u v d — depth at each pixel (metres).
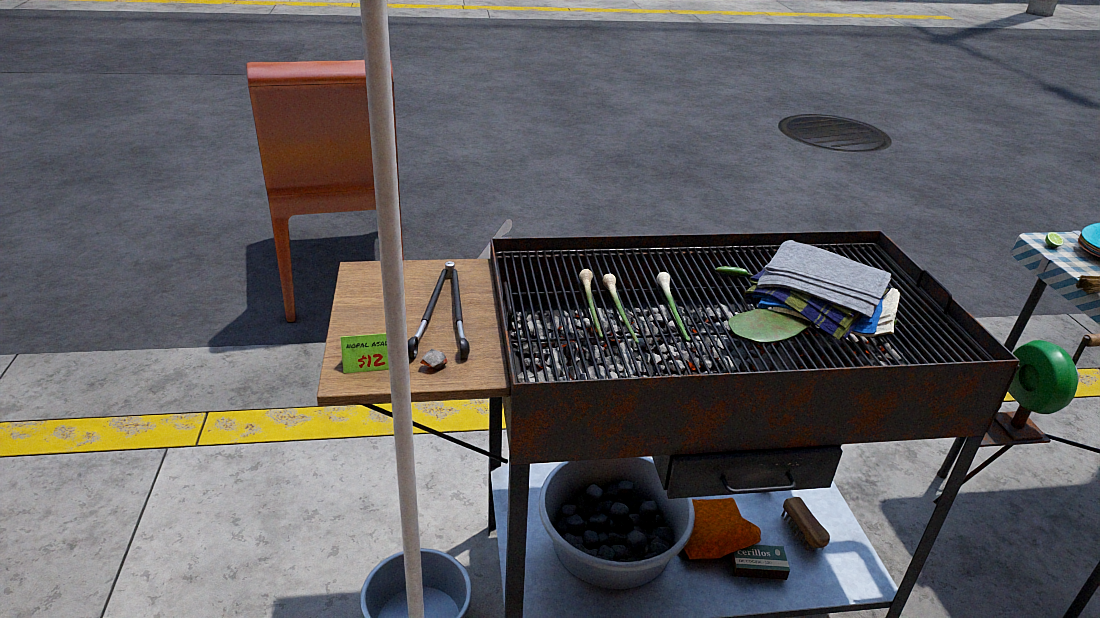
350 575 1.907
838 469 2.304
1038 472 2.336
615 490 1.822
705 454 1.390
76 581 1.855
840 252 1.725
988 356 1.372
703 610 1.616
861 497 2.213
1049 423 2.533
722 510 1.819
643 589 1.653
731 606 1.628
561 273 1.655
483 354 1.304
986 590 1.963
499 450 1.910
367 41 0.730
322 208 2.693
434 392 1.218
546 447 1.274
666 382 1.233
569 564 1.655
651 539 1.714
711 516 1.797
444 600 1.857
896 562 2.024
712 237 1.658
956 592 1.954
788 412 1.306
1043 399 1.374
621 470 1.839
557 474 1.766
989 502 2.221
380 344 1.245
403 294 0.890
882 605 1.665
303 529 2.019
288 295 2.766
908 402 1.332
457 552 1.981
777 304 1.438
